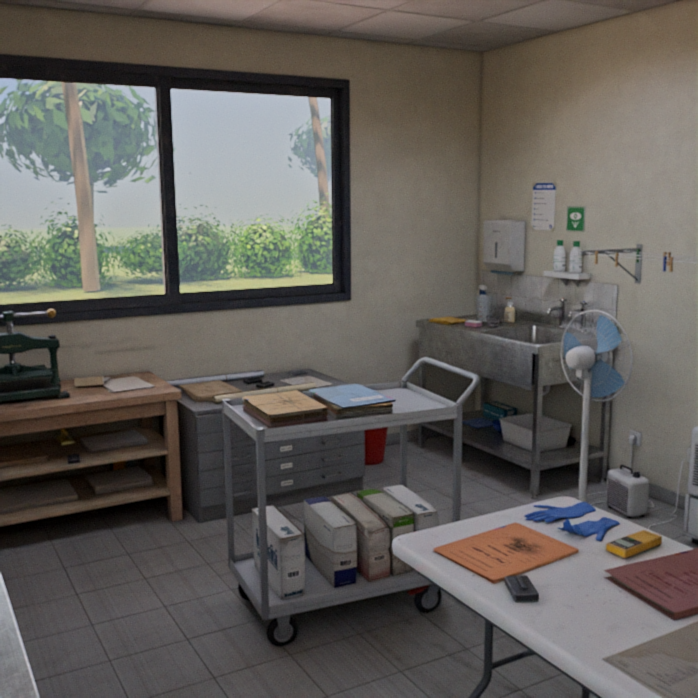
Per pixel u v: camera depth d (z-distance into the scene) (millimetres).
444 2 4185
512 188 5444
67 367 4547
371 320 5479
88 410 4032
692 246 4264
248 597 3471
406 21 4618
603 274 4818
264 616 3028
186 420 4360
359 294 5401
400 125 5354
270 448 4451
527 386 4570
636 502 4321
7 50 4155
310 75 4988
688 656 1694
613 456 4887
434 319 5434
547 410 5354
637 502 4323
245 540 4116
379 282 5463
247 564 3452
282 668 2980
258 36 4789
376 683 2882
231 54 4727
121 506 4595
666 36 4279
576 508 2509
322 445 4611
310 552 3448
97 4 4163
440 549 2214
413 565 2207
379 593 3213
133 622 3318
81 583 3664
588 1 4190
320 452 4612
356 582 3280
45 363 4486
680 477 4473
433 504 4583
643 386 4637
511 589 1964
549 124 5087
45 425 3980
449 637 3182
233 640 3174
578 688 2842
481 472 5117
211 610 3410
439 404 3352
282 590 3128
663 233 4416
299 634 3214
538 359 4493
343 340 5396
